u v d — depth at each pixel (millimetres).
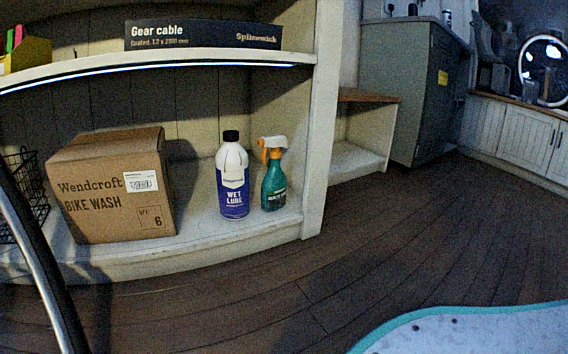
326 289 474
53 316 140
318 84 509
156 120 826
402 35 990
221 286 462
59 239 346
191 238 490
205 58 371
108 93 684
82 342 156
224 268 522
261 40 446
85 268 335
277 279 503
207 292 437
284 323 378
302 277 513
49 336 147
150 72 755
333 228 715
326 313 405
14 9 220
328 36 482
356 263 558
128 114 755
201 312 379
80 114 636
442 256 541
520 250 459
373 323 366
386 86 1147
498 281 379
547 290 248
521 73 1173
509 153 1108
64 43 510
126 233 422
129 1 577
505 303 298
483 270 441
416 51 942
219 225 553
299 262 565
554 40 780
